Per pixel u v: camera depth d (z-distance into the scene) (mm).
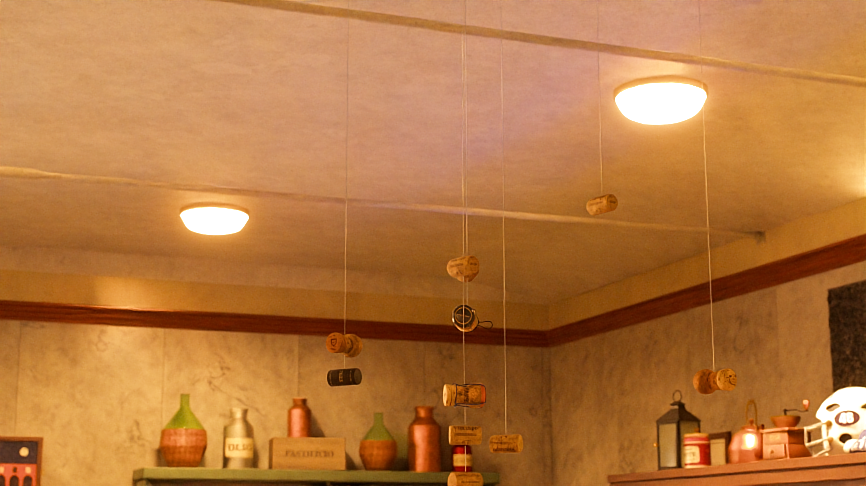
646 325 7018
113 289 7154
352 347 1858
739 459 5124
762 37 4126
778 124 4975
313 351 7476
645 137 5146
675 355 6748
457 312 1866
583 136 5131
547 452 7860
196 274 7324
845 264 5598
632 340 7135
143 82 4518
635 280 7150
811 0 3844
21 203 6129
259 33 4085
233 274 7396
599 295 7490
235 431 7038
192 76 4461
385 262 7441
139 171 5603
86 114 4855
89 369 7037
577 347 7680
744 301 6249
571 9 3905
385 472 7200
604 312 7426
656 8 3899
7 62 4327
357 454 7459
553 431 7870
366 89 4593
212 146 5251
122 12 3921
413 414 7615
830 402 4644
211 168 5561
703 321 6544
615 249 6814
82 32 4074
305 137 5137
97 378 7043
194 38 4124
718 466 5047
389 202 5545
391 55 4272
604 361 7390
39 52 4240
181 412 7163
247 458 7034
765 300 6104
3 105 4753
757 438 5122
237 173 5637
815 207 5755
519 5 3876
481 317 7867
